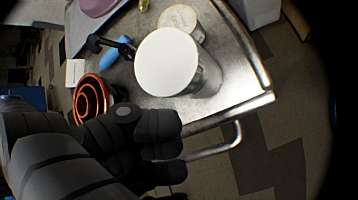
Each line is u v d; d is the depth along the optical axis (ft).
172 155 0.362
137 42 1.159
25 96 7.323
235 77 0.812
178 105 1.025
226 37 0.805
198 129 0.866
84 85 1.103
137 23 1.145
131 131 0.289
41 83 10.869
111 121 0.273
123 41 1.117
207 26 0.858
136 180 0.377
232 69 0.816
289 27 2.456
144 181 0.382
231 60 0.812
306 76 2.444
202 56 0.532
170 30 0.541
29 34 11.104
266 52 2.996
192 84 0.560
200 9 0.861
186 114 1.000
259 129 3.320
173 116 0.301
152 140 0.302
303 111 2.601
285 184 2.893
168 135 0.297
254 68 0.673
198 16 0.877
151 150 0.358
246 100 0.720
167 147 0.355
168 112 0.307
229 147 1.119
